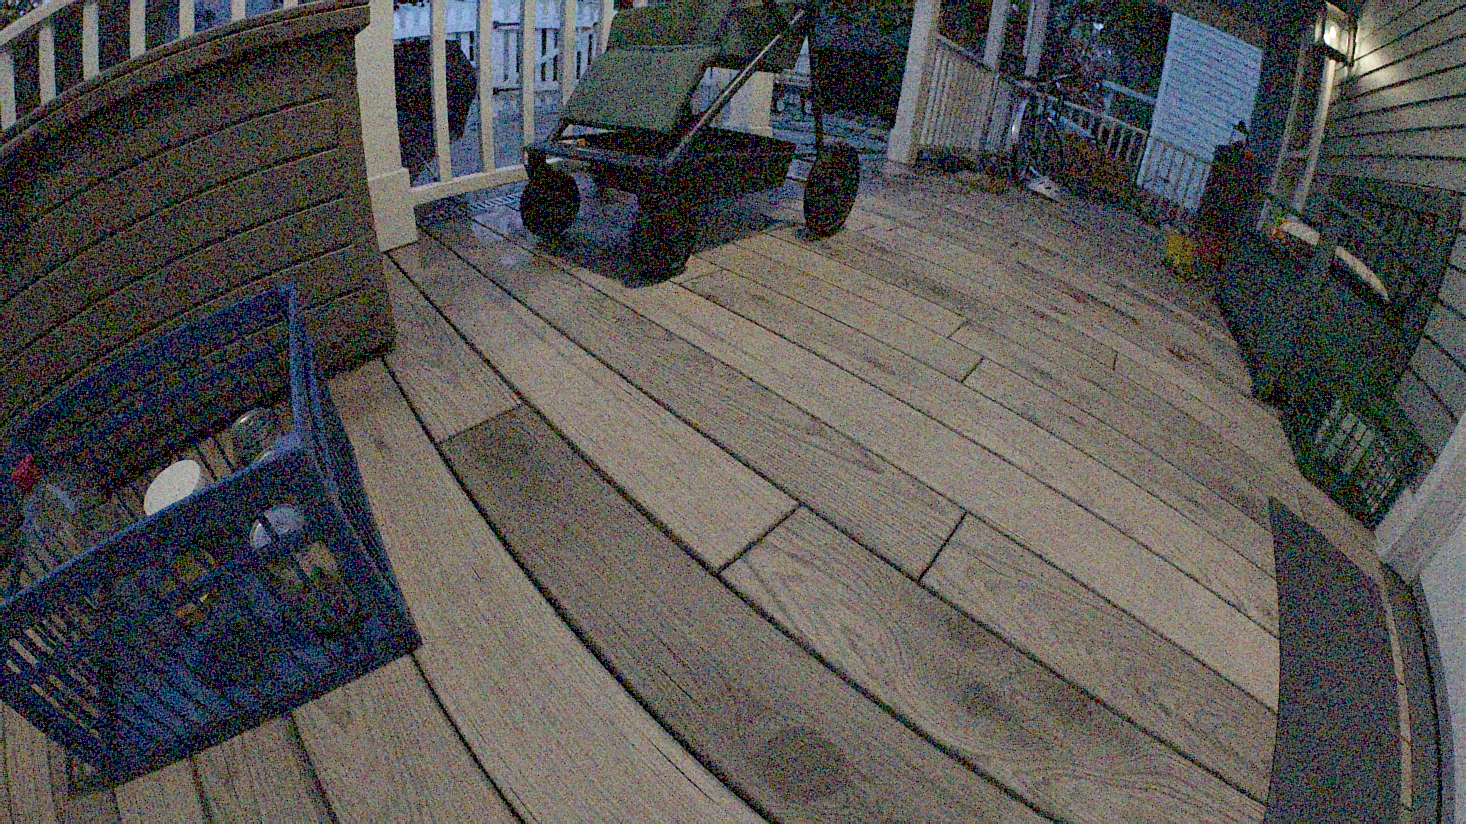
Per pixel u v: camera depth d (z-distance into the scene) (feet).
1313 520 1.849
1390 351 1.804
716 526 1.738
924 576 1.624
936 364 2.785
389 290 2.997
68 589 0.367
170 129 0.981
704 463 1.983
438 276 3.198
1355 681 0.871
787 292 3.345
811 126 13.321
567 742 1.091
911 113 8.866
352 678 1.086
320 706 0.985
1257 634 1.284
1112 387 2.856
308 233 1.734
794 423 2.233
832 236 4.495
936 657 1.368
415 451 1.854
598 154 2.987
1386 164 1.884
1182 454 2.316
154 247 1.141
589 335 2.681
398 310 2.777
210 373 1.200
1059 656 1.348
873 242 4.505
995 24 10.116
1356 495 2.038
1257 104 8.046
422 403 2.100
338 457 1.291
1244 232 4.762
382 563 1.280
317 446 0.991
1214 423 2.668
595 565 1.556
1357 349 2.135
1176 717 1.087
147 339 1.249
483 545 1.554
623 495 1.854
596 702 1.195
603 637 1.357
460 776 0.955
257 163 1.388
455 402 2.129
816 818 0.981
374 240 2.055
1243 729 0.964
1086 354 3.204
